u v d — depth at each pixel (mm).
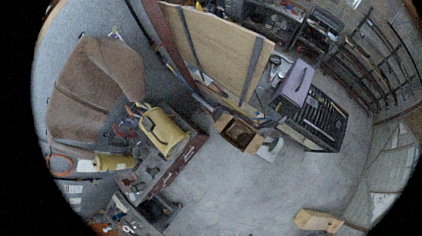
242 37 476
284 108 862
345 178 1238
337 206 930
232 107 1717
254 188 1382
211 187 1380
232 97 1782
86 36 180
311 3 1646
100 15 242
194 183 1392
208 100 1982
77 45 155
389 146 754
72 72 164
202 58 908
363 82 1741
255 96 1071
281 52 2491
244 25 2858
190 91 1447
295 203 1191
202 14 495
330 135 1023
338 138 997
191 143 997
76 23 138
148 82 783
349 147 1543
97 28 264
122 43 362
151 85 828
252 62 537
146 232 337
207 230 961
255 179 1450
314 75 2266
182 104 1447
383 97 1273
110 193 596
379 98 1529
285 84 801
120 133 563
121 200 473
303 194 1257
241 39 489
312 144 1428
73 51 145
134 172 697
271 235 871
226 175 1478
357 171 1234
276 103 885
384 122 1247
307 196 1225
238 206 1235
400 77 724
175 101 1269
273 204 1227
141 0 394
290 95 758
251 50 507
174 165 924
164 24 631
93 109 314
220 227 1014
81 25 170
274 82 1048
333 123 1095
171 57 871
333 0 1267
